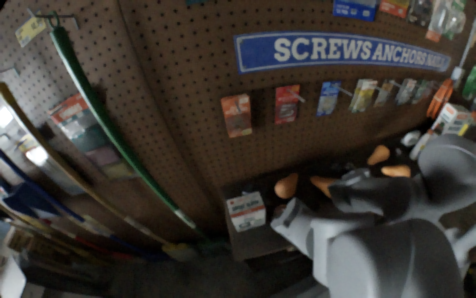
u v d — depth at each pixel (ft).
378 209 0.641
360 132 1.811
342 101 1.411
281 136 1.584
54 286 1.409
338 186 1.062
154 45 0.813
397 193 0.493
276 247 1.362
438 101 1.478
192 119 1.257
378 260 0.175
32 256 1.340
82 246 2.973
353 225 0.374
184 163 1.574
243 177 1.926
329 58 1.075
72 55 0.531
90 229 2.271
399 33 0.916
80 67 0.600
